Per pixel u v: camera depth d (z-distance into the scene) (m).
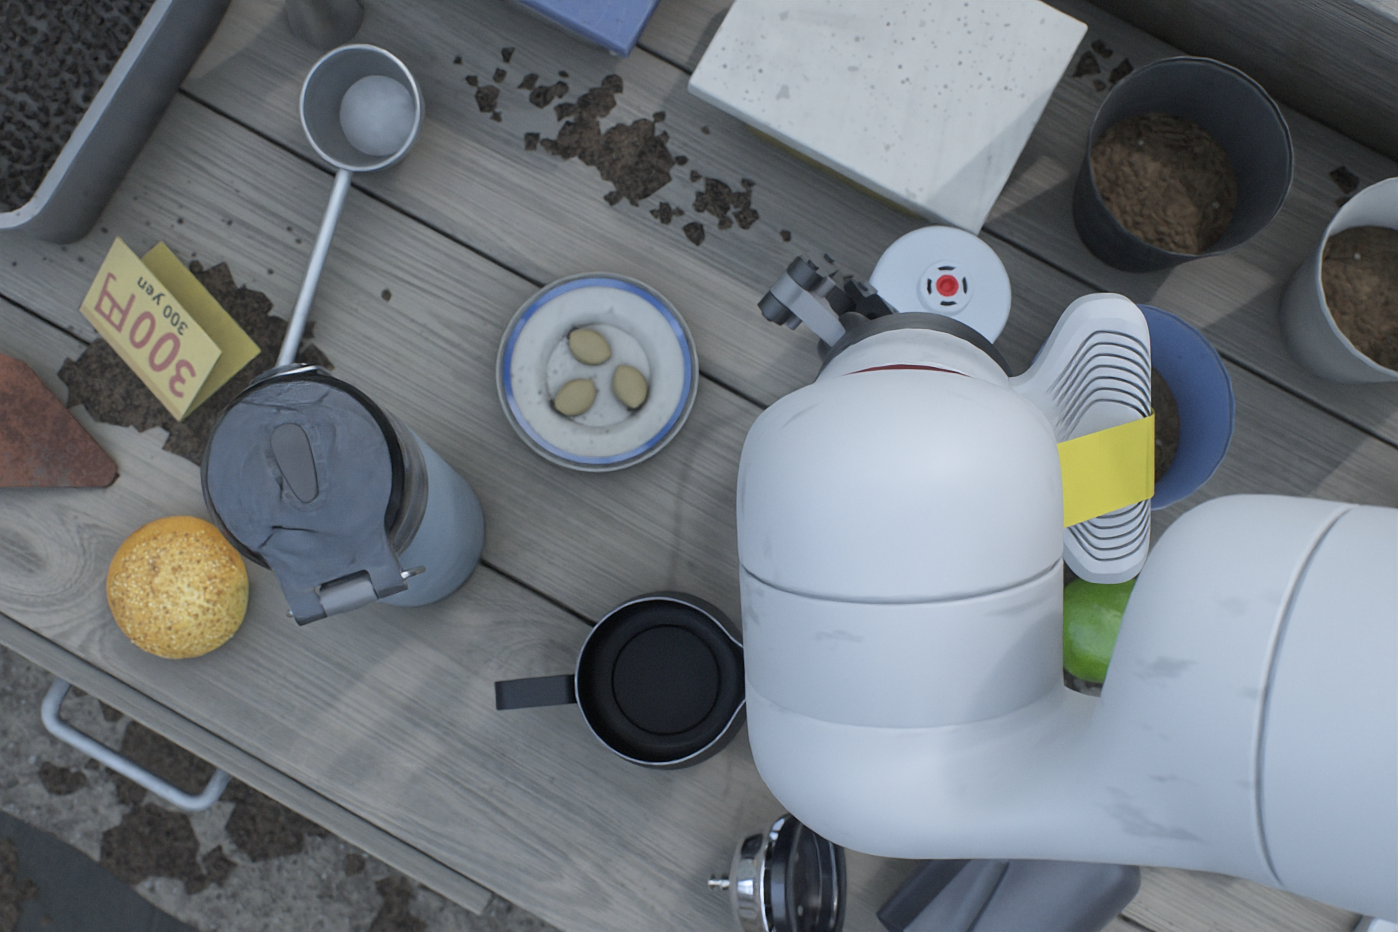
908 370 0.311
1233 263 0.832
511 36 0.844
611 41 0.766
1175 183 0.794
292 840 1.565
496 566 0.806
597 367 0.814
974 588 0.290
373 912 1.558
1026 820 0.275
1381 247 0.790
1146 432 0.455
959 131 0.762
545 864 0.785
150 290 0.786
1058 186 0.836
